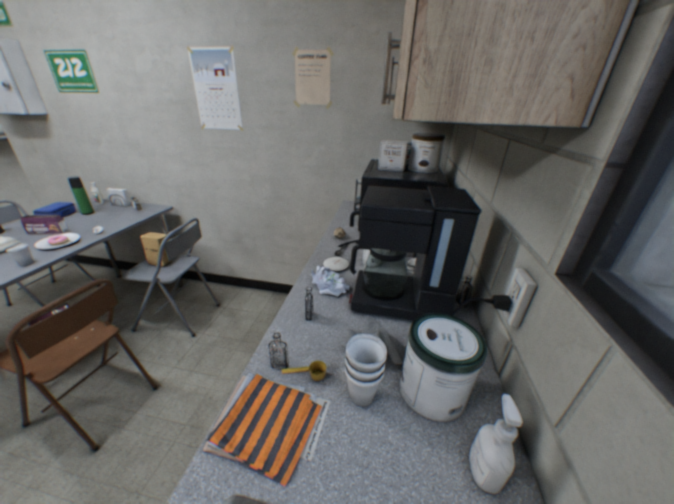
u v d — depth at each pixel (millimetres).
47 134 2249
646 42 384
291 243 2255
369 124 1742
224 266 2508
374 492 485
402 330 835
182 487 484
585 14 417
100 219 1979
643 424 326
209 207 2256
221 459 524
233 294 2470
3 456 1318
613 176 444
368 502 472
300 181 2001
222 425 553
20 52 1957
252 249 2360
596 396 399
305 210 2097
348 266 1154
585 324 437
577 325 454
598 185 454
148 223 2459
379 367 561
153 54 1808
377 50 1561
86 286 1199
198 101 1887
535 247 609
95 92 2004
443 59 476
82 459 1318
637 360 356
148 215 2066
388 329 837
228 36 1676
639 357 360
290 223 2173
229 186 2133
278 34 1620
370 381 569
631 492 330
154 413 1521
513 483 500
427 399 579
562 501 438
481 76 476
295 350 759
